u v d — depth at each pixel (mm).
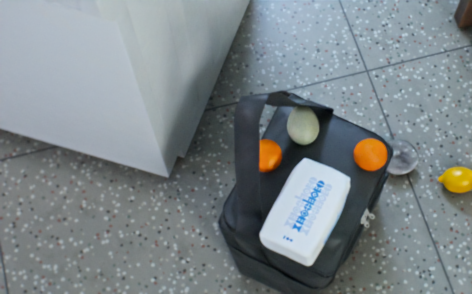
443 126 1949
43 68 1420
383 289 1772
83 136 1694
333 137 1553
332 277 1515
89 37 1253
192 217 1816
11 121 1741
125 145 1669
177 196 1835
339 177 1447
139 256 1771
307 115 1511
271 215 1412
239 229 1467
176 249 1783
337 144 1547
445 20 2079
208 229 1806
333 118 1578
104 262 1761
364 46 2032
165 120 1612
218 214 1823
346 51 2023
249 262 1617
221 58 1947
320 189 1432
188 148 1887
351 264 1791
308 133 1504
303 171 1448
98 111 1535
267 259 1551
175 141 1745
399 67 2012
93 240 1781
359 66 2006
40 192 1820
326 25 2052
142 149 1661
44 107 1601
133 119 1520
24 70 1454
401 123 1946
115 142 1670
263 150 1479
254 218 1447
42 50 1350
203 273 1764
